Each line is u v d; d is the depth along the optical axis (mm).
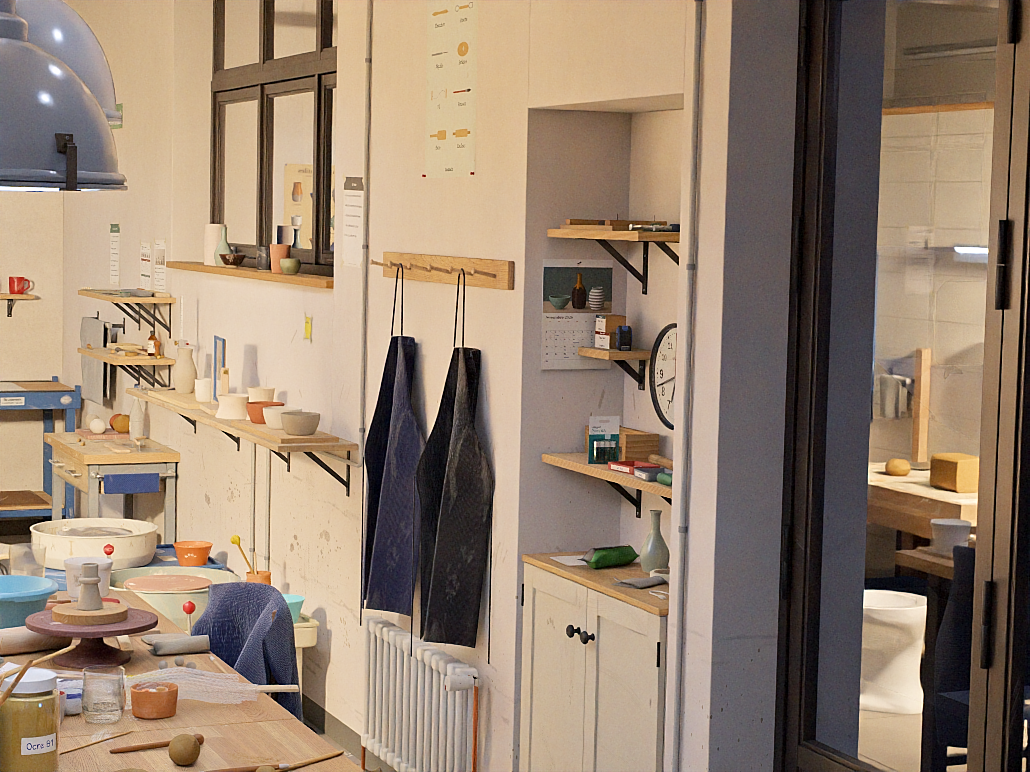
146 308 9042
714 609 4597
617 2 4997
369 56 6622
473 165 5847
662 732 4862
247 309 7977
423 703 6058
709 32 4578
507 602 5661
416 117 6264
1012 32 3849
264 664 4586
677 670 4716
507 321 5639
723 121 4524
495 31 5693
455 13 5960
